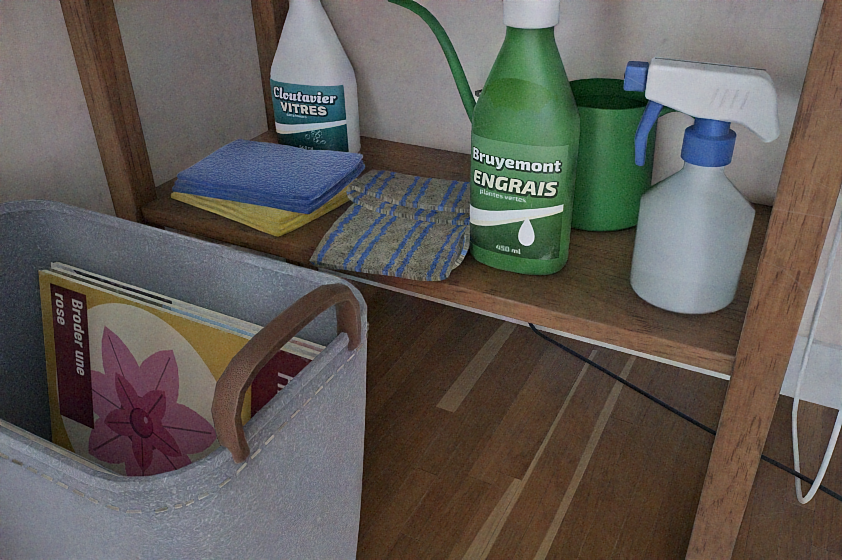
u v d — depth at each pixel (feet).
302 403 1.313
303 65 2.381
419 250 1.925
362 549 2.020
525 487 2.198
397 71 2.681
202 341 1.768
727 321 1.661
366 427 2.436
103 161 2.193
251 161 2.276
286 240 2.041
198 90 2.701
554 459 2.294
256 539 1.302
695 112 1.521
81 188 2.347
